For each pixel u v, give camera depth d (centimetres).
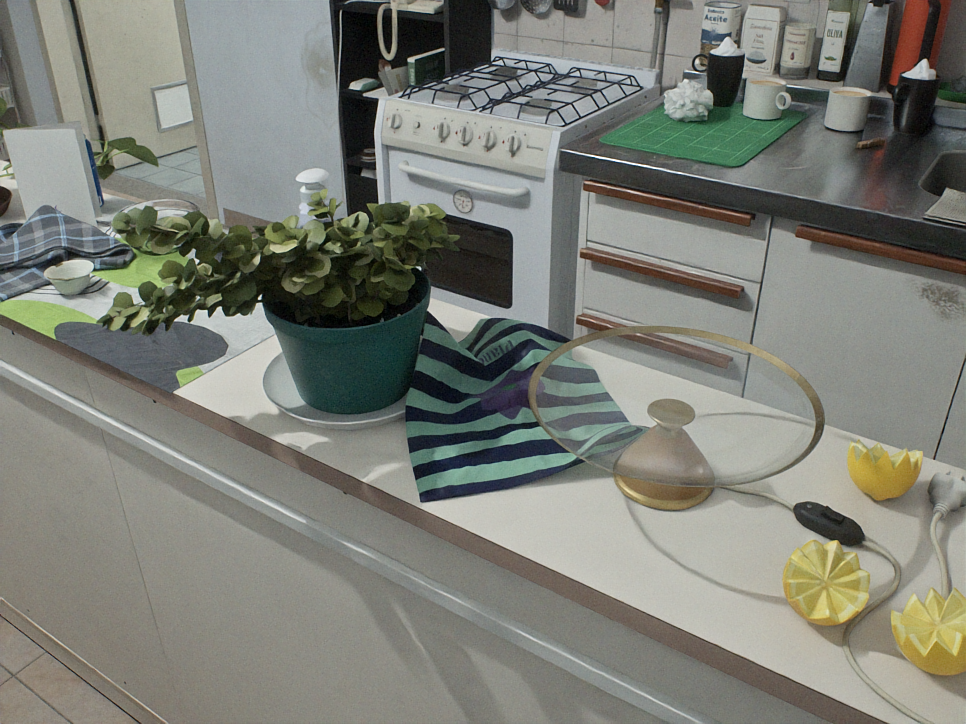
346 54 272.1
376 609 96.0
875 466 76.6
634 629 69.8
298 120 320.3
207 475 102.3
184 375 98.4
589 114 204.9
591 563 72.9
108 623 146.4
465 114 204.6
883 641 65.5
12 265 120.0
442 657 92.7
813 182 157.7
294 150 328.2
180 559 119.1
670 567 72.4
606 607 70.6
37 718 162.8
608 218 178.0
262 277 81.7
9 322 112.2
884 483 76.6
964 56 194.0
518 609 81.9
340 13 262.0
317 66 303.8
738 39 220.4
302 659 111.3
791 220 156.8
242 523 104.8
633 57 238.1
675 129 185.0
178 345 104.2
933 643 59.9
